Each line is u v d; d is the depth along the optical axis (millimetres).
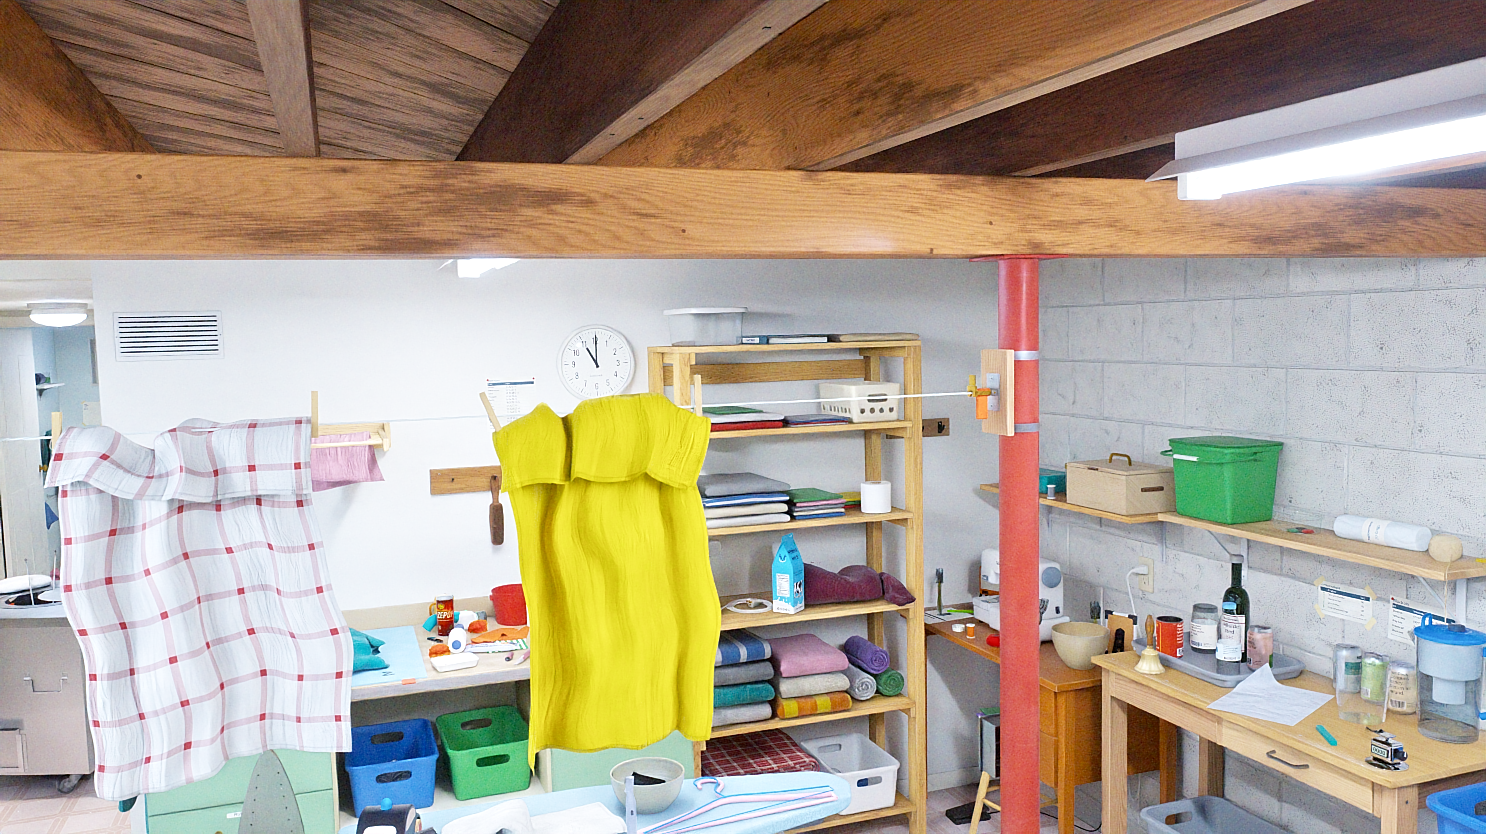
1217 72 1536
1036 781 2163
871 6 1617
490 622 3712
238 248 1591
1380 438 2873
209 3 1689
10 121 1583
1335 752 2530
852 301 4182
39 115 1747
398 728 3531
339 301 3574
